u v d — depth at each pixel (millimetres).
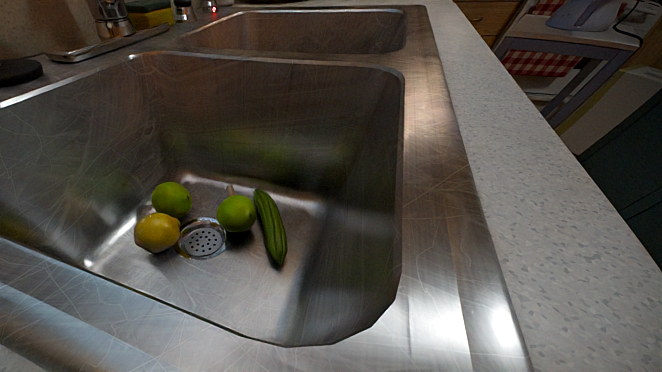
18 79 246
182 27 432
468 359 69
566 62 1532
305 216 392
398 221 108
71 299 87
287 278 315
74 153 284
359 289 120
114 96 311
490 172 129
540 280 87
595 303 81
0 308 84
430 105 180
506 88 198
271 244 320
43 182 262
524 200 114
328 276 202
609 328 76
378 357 70
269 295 300
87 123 289
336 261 194
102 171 322
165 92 365
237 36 545
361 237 151
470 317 76
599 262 91
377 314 81
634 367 69
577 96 875
